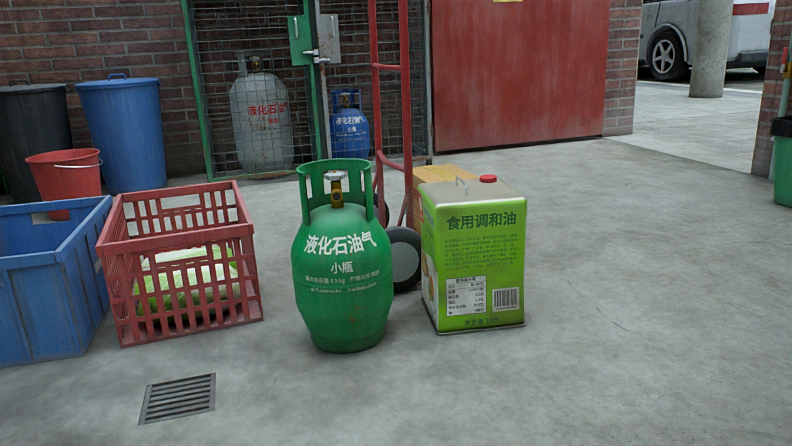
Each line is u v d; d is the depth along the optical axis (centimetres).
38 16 294.5
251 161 309.7
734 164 298.9
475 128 356.2
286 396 122.5
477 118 354.7
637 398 116.1
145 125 288.8
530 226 220.5
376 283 132.9
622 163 313.0
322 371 131.1
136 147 288.4
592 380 122.8
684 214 225.4
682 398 115.5
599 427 108.3
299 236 133.8
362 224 131.4
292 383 127.1
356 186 141.9
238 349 142.3
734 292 159.1
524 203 136.2
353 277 129.2
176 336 149.4
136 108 283.2
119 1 302.4
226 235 145.9
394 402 118.7
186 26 274.4
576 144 369.7
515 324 147.5
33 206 178.0
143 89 283.8
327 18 290.8
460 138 355.4
